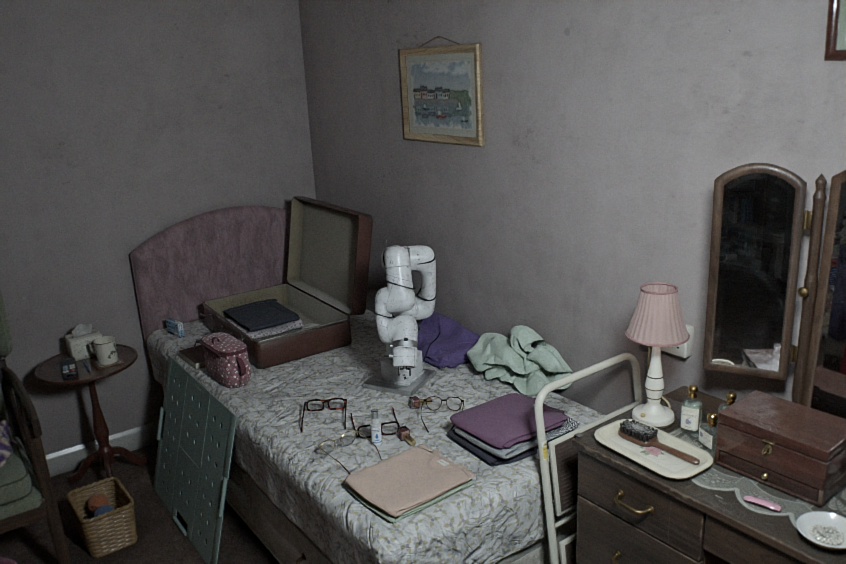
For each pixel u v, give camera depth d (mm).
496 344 2482
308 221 3298
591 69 2066
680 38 1816
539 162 2314
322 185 3528
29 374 2994
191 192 3243
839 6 1486
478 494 1872
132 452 3292
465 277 2755
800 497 1459
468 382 2515
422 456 2003
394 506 1768
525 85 2291
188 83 3135
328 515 1903
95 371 2798
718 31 1729
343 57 3131
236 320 3075
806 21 1555
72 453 3148
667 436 1709
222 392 2545
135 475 3099
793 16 1576
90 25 2860
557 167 2255
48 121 2844
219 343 2581
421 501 1791
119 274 3131
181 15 3058
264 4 3258
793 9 1572
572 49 2107
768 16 1621
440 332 2814
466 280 2754
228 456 2408
